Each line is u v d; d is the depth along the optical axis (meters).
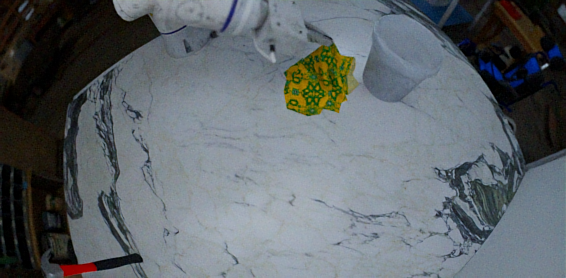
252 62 0.627
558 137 1.161
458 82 0.586
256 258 0.417
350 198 0.464
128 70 0.660
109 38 2.097
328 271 0.398
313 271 0.400
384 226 0.431
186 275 0.394
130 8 0.282
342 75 0.531
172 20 0.252
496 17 1.089
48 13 1.842
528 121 1.363
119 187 0.482
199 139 0.535
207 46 0.668
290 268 0.406
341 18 0.703
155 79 0.627
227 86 0.596
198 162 0.510
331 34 0.667
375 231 0.428
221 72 0.618
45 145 1.215
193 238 0.435
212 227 0.447
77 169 0.503
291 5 0.358
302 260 0.412
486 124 0.516
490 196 0.419
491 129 0.507
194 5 0.239
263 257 0.418
